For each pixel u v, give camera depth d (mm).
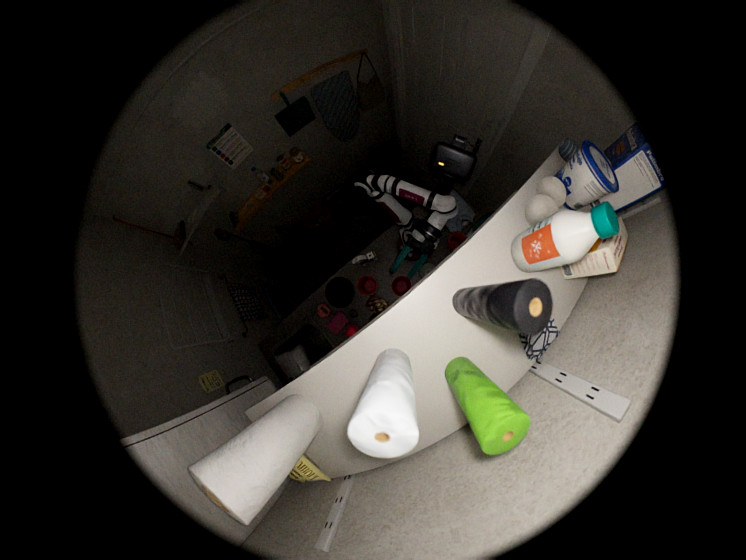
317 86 697
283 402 220
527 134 516
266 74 460
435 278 243
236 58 256
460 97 692
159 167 386
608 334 94
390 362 183
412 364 233
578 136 267
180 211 712
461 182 1416
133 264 372
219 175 804
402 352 228
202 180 720
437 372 225
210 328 792
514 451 102
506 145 691
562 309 198
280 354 1126
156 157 328
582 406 71
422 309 241
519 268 218
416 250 915
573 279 198
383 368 168
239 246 1473
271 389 491
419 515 80
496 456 115
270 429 148
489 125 713
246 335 1059
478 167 1026
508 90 404
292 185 1406
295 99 735
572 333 170
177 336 529
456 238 950
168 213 629
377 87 910
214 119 482
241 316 1052
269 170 1104
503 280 226
